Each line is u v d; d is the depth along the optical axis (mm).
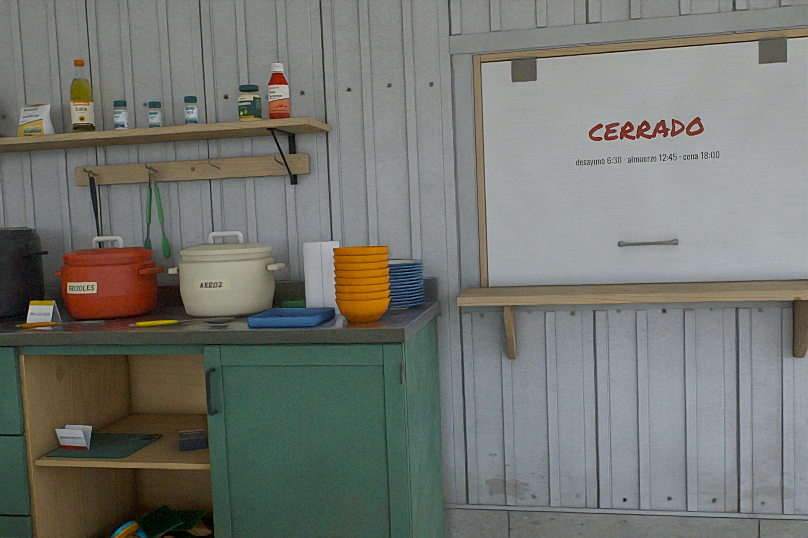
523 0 2520
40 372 2386
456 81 2580
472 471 2673
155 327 2250
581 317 2568
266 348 2132
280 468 2160
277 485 2166
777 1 2375
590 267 2542
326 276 2351
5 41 2892
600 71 2488
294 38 2678
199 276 2357
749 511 2506
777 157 2406
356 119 2659
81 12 2824
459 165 2600
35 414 2358
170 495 2885
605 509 2594
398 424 2077
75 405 2554
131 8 2785
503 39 2536
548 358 2591
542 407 2616
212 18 2730
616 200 2509
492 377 2640
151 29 2776
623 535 2590
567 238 2549
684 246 2480
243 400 2165
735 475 2513
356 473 2118
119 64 2811
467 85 2574
